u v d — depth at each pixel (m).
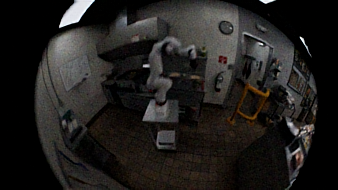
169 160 1.230
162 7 1.085
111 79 1.988
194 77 1.720
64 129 0.469
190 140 1.550
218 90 1.819
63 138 0.305
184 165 1.153
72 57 0.761
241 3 0.500
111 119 1.928
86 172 0.289
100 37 1.350
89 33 0.930
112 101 2.172
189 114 1.863
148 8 1.113
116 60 2.140
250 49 2.746
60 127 0.393
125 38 1.199
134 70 2.159
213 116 2.059
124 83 1.691
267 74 1.267
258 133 1.434
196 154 1.308
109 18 1.079
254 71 2.721
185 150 1.384
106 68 1.999
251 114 2.012
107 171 0.838
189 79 1.692
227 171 0.958
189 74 1.907
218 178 0.894
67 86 0.827
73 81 0.987
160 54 0.633
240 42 1.174
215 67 1.690
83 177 0.184
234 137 1.497
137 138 1.556
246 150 0.862
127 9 0.886
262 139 0.611
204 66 1.746
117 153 1.217
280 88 1.032
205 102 2.297
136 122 1.907
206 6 0.910
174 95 1.491
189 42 1.516
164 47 0.540
